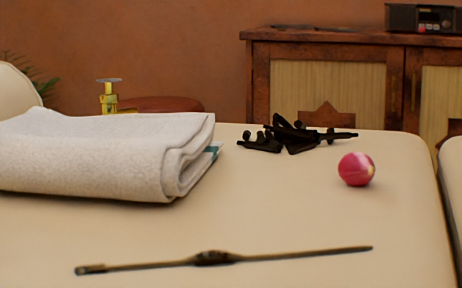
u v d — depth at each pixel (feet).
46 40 8.621
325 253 1.554
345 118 6.538
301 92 6.600
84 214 1.852
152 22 8.180
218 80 8.149
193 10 8.008
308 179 2.201
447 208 2.296
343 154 2.539
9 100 2.844
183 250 1.594
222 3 7.895
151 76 8.360
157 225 1.768
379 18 7.466
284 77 6.606
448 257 1.613
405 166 2.354
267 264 1.508
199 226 1.761
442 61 6.136
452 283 1.452
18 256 1.534
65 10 8.444
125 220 1.806
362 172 2.037
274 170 2.316
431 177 2.307
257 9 7.806
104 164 1.868
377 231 1.707
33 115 2.413
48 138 1.993
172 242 1.646
